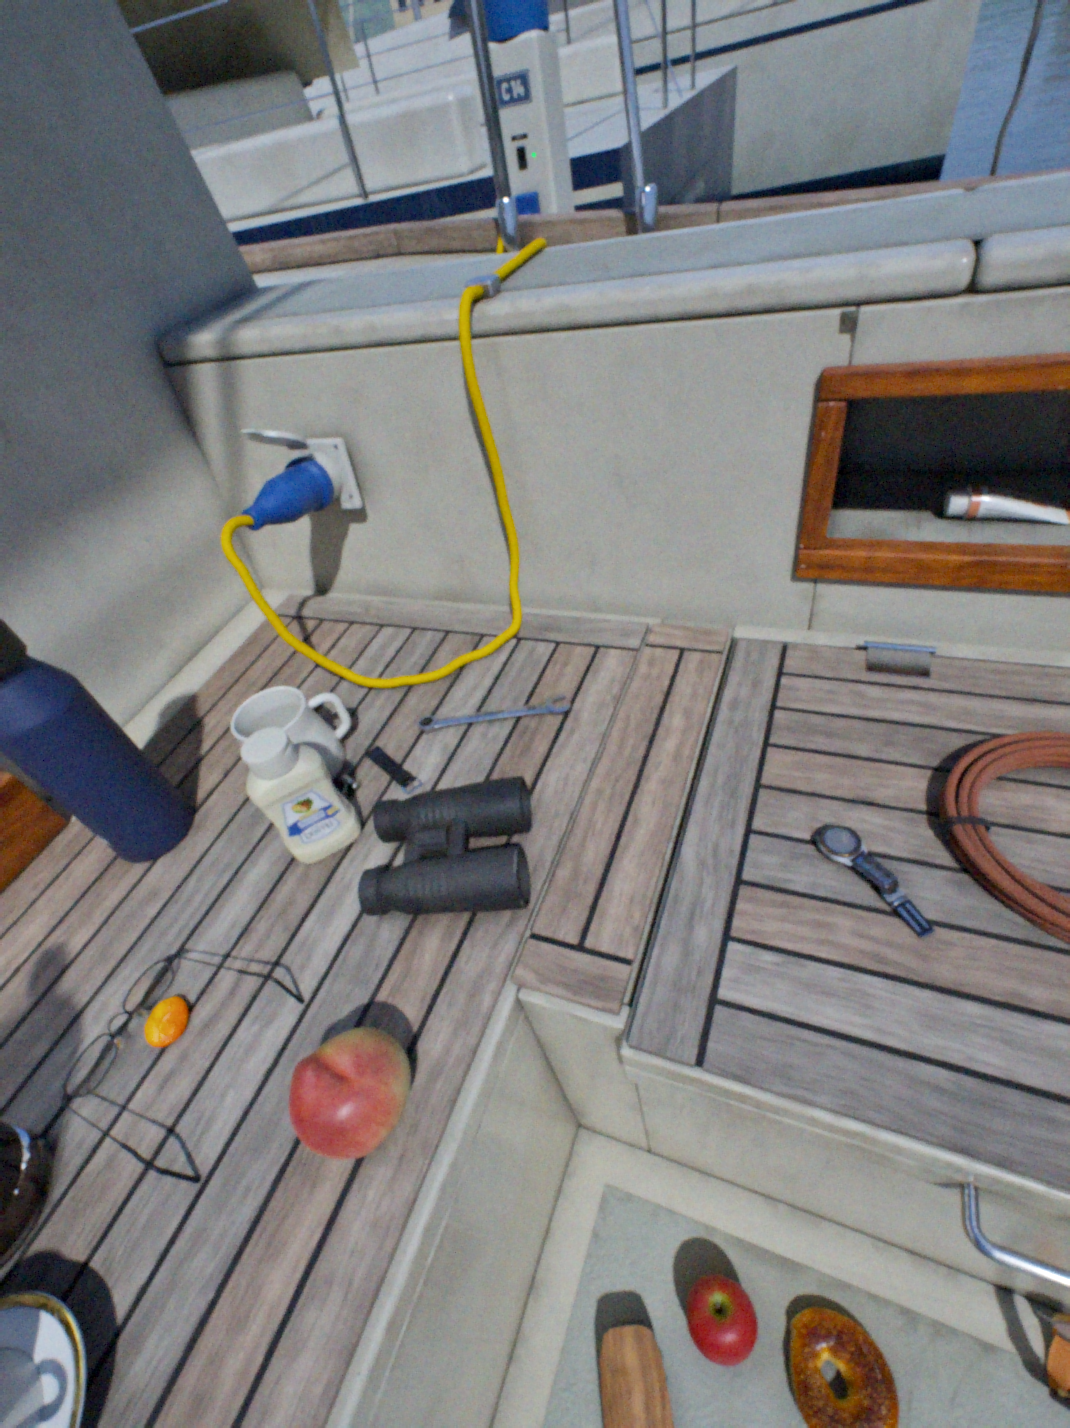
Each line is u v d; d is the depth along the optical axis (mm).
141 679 898
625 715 717
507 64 1679
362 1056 446
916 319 548
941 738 623
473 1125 494
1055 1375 621
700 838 597
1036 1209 420
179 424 891
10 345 701
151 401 850
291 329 761
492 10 1617
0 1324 422
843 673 701
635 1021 499
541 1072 641
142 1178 487
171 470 891
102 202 763
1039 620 666
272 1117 498
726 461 678
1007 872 505
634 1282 720
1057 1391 598
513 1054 555
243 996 571
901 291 540
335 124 2724
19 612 747
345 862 650
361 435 816
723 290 584
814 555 697
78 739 587
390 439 805
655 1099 618
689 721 694
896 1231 659
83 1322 433
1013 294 518
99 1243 464
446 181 2701
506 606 908
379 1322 411
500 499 769
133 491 847
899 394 577
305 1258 434
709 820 608
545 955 548
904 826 568
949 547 658
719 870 572
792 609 757
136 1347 419
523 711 741
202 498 941
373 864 642
